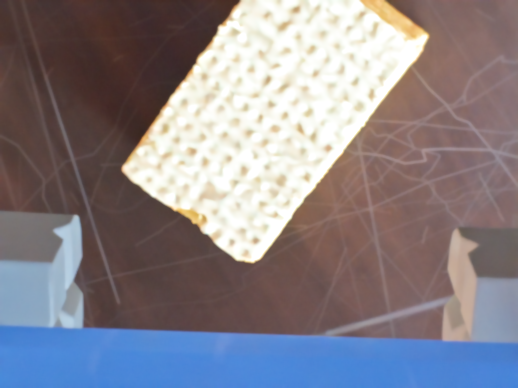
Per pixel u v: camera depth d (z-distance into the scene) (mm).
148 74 223
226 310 233
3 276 120
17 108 230
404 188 219
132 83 224
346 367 80
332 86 201
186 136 208
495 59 209
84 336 84
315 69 201
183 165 210
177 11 218
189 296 234
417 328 226
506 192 215
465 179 216
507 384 79
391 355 82
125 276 235
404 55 197
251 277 230
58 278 123
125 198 230
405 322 226
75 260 133
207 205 211
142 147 211
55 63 226
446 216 219
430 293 223
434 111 214
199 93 206
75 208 233
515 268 121
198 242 230
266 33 201
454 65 211
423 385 78
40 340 83
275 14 199
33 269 119
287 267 228
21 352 81
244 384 78
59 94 227
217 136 207
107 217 232
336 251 225
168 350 82
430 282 223
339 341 85
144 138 212
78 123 228
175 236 231
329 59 200
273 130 205
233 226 212
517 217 216
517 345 86
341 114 202
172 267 233
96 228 234
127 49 222
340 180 221
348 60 199
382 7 202
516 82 209
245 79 203
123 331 86
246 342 84
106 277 236
